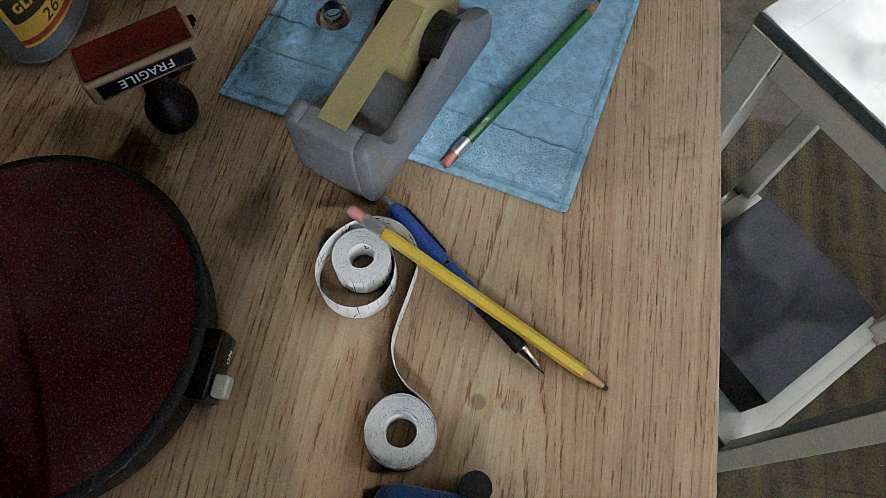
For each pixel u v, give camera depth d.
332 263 0.366
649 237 0.392
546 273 0.382
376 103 0.399
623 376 0.359
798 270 1.078
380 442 0.328
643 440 0.345
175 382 0.314
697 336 0.368
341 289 0.378
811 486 1.177
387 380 0.358
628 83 0.436
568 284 0.380
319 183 0.405
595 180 0.407
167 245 0.342
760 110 1.504
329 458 0.341
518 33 0.449
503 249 0.388
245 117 0.425
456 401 0.353
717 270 0.384
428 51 0.387
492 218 0.396
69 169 0.360
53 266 0.337
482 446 0.344
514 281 0.380
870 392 1.245
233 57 0.444
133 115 0.425
